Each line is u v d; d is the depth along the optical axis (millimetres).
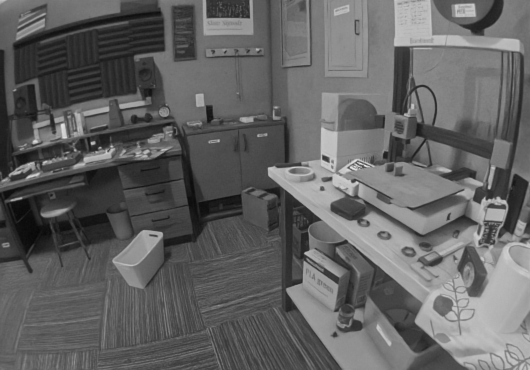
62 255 1753
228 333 1230
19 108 1421
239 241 2005
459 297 391
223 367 1043
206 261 1781
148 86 1843
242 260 1791
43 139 1776
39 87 1591
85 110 1874
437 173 805
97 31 1658
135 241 1662
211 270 1693
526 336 265
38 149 1770
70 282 1480
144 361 1031
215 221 2291
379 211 712
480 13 405
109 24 1692
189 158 2047
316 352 1112
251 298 1462
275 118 2179
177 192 1781
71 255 1766
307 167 1069
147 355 1066
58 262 1665
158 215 1781
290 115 2241
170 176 1722
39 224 1976
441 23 820
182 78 2130
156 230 1812
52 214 1475
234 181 2209
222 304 1417
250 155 2183
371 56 1250
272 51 2310
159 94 2101
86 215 2174
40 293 1325
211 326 1269
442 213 568
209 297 1466
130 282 1496
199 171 2058
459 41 527
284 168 1065
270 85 2467
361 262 1107
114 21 1690
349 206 693
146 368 996
